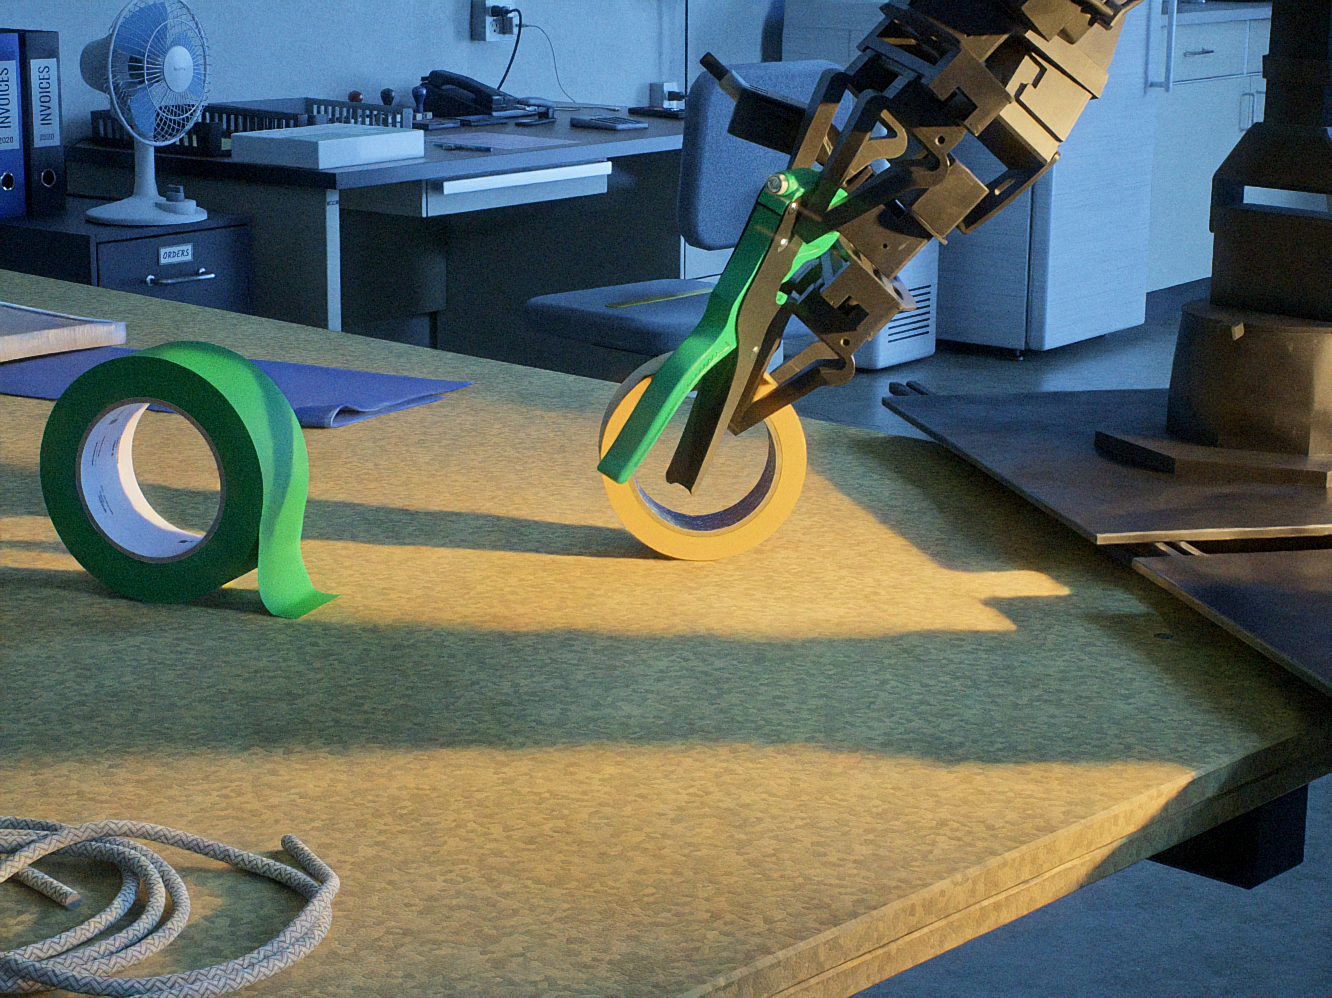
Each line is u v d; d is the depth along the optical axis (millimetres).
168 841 962
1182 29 7789
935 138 1241
